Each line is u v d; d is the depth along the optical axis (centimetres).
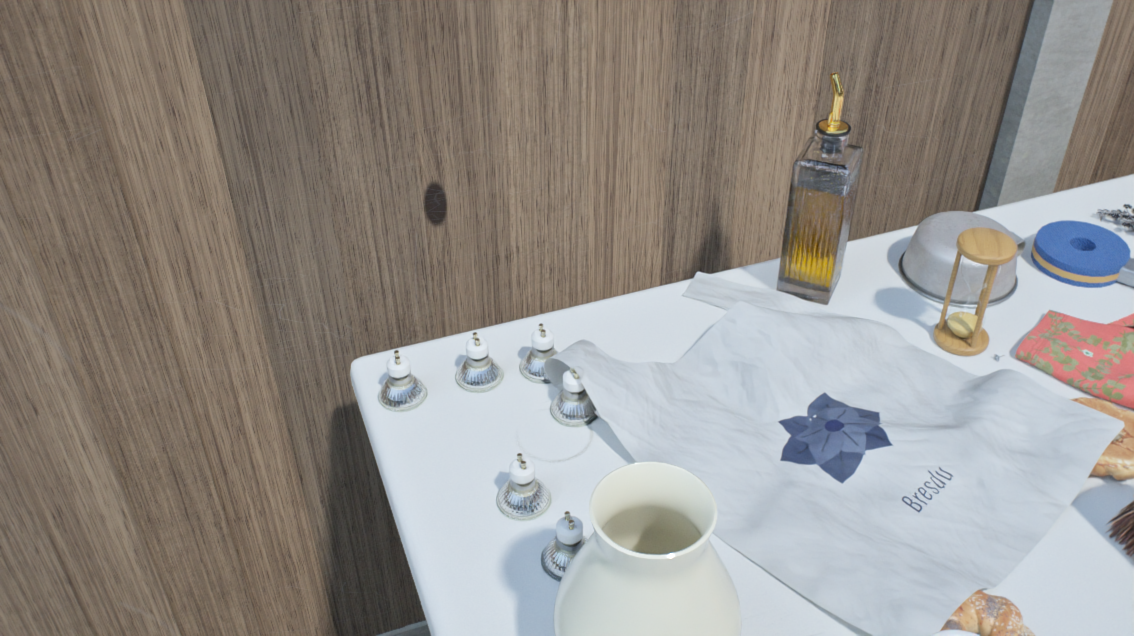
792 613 86.4
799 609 86.7
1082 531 92.7
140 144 100.5
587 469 99.1
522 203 119.6
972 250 104.1
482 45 106.7
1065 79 133.6
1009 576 89.0
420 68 105.9
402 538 94.9
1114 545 91.5
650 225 127.7
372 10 100.6
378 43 102.7
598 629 71.7
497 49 107.5
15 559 123.8
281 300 116.0
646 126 119.2
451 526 93.9
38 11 90.6
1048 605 86.7
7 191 98.8
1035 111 135.0
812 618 86.0
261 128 103.7
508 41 107.5
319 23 99.7
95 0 91.8
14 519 120.4
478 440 102.2
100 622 134.3
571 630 73.6
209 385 119.1
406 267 118.9
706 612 71.4
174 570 133.5
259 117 103.0
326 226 112.5
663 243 130.4
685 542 80.4
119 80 96.4
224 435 123.9
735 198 130.2
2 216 99.7
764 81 121.4
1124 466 95.2
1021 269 122.8
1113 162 150.8
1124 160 151.4
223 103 101.0
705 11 113.4
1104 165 150.6
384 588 149.3
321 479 133.3
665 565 67.8
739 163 127.2
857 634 84.8
